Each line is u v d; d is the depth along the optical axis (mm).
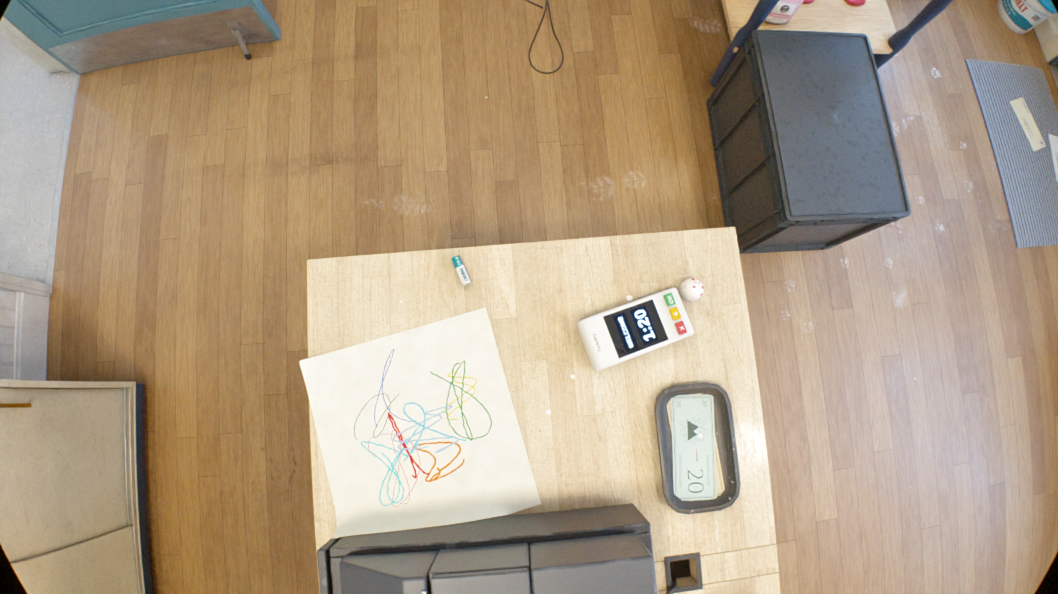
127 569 1390
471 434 756
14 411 1087
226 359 1665
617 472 751
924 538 1601
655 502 744
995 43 1966
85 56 1735
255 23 1750
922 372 1703
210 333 1679
